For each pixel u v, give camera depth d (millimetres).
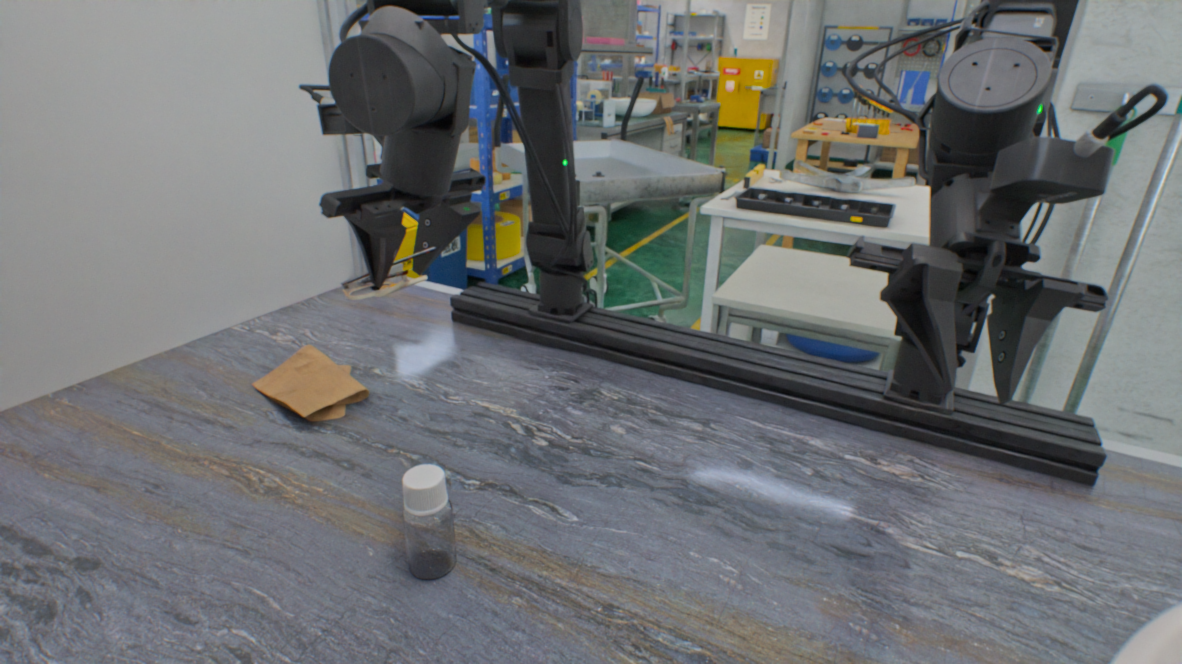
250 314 942
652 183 2262
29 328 704
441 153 492
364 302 1021
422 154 485
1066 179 349
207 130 830
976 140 410
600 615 471
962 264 421
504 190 3190
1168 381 1230
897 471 648
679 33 10725
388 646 441
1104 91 1113
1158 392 1244
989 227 413
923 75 6150
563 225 773
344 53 399
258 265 937
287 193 955
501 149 2872
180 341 857
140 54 744
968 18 528
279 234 957
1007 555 543
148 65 753
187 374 786
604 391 781
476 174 586
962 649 454
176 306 843
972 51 408
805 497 605
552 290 867
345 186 1038
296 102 936
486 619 465
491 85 3163
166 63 770
